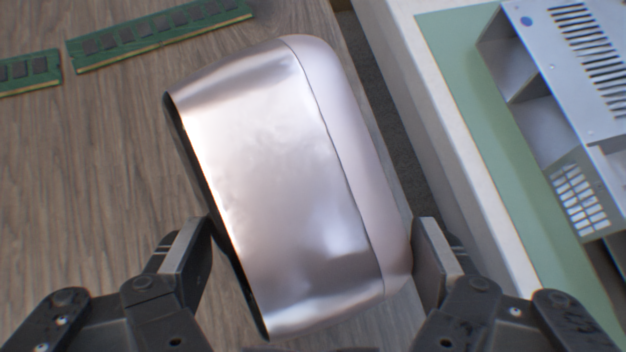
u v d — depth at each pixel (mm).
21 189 267
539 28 280
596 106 259
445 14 335
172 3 334
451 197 324
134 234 262
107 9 327
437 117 302
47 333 99
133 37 314
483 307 108
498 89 310
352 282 141
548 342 102
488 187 281
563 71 268
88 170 276
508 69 316
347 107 145
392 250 146
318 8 344
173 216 268
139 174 277
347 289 141
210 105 132
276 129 136
